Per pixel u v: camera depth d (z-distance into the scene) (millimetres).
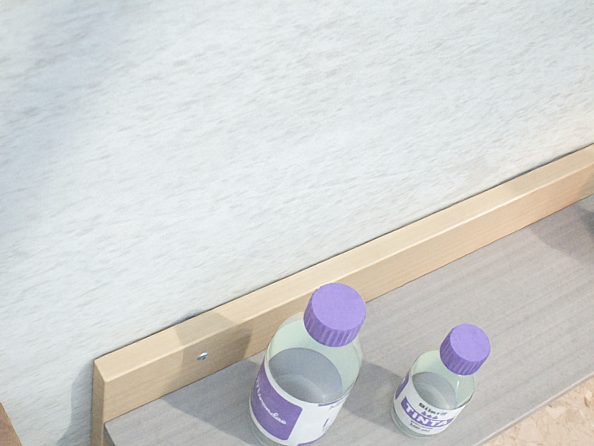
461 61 528
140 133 415
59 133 383
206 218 509
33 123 369
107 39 355
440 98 550
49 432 619
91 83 370
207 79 411
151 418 609
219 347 609
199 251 534
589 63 632
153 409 613
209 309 605
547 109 655
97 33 350
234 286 598
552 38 569
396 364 670
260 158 490
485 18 504
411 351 679
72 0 329
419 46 489
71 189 419
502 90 588
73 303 501
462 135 609
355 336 520
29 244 434
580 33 586
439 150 607
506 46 544
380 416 644
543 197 739
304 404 546
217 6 376
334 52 450
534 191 715
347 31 441
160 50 378
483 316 710
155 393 611
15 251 432
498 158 676
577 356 706
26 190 401
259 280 612
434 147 599
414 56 494
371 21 446
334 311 508
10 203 402
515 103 616
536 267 748
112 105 389
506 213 718
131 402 601
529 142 686
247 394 634
